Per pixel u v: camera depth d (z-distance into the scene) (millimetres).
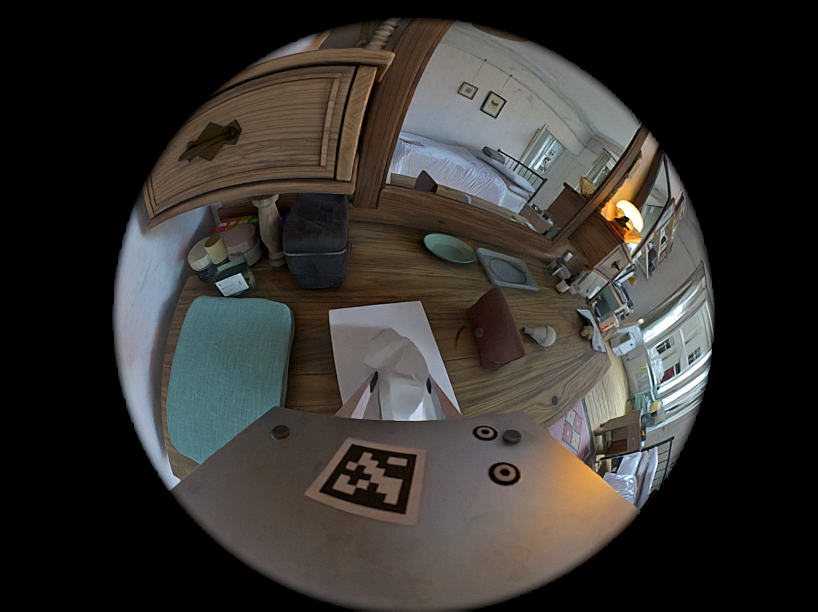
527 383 283
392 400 143
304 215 184
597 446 1077
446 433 51
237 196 101
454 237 399
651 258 934
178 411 75
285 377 167
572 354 375
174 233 124
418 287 309
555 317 423
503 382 268
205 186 74
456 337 282
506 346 231
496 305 255
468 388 245
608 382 1665
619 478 450
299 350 199
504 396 256
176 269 153
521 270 476
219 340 139
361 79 56
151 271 82
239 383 132
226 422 106
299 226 171
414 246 364
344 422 54
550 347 353
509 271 445
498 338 245
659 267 1184
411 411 143
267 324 171
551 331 309
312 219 183
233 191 94
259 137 69
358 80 56
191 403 91
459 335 287
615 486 414
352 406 95
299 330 211
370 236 339
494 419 57
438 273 344
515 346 219
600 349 459
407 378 145
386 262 316
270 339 164
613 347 2137
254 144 72
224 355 136
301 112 67
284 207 272
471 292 348
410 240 370
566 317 451
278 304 185
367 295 270
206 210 206
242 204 225
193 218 170
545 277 523
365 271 291
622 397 1691
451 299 320
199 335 129
